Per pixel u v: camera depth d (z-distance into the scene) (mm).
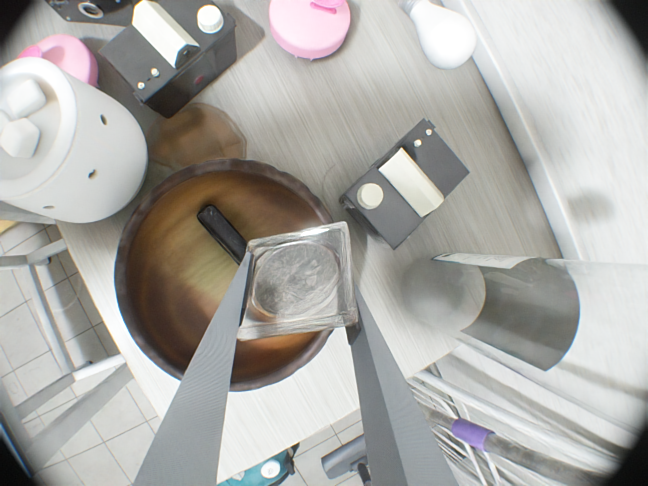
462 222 375
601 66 254
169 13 274
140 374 326
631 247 307
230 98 340
